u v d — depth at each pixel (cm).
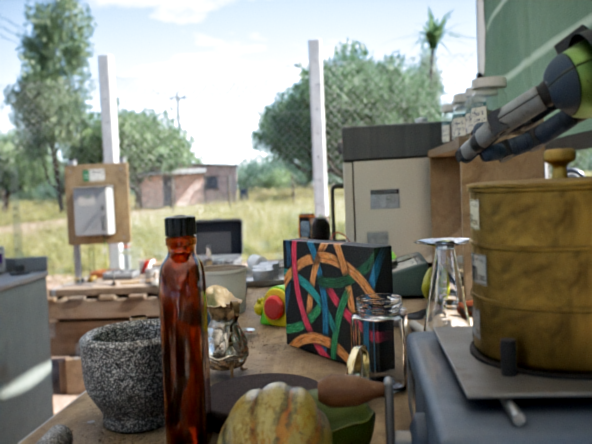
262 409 49.6
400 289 140.9
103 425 74.0
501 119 61.5
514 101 61.1
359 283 89.8
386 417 50.6
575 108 58.7
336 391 50.5
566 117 63.8
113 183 557.3
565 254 47.3
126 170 555.7
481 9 230.6
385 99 3548.0
